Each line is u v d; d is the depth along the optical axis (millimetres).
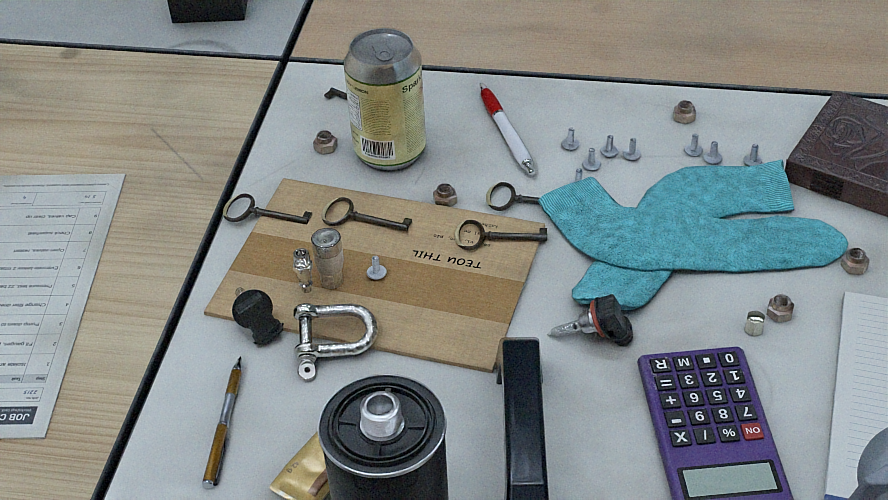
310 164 1159
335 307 994
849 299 1003
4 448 938
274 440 934
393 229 1086
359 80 1079
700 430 908
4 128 1214
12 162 1177
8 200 1136
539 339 995
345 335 1001
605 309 971
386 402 786
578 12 1318
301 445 930
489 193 1111
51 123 1217
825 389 949
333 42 1296
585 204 1090
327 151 1167
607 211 1084
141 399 976
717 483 877
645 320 1006
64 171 1165
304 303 991
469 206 1110
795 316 1003
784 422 928
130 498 902
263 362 989
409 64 1080
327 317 998
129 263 1075
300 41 1299
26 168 1170
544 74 1246
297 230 1090
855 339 972
